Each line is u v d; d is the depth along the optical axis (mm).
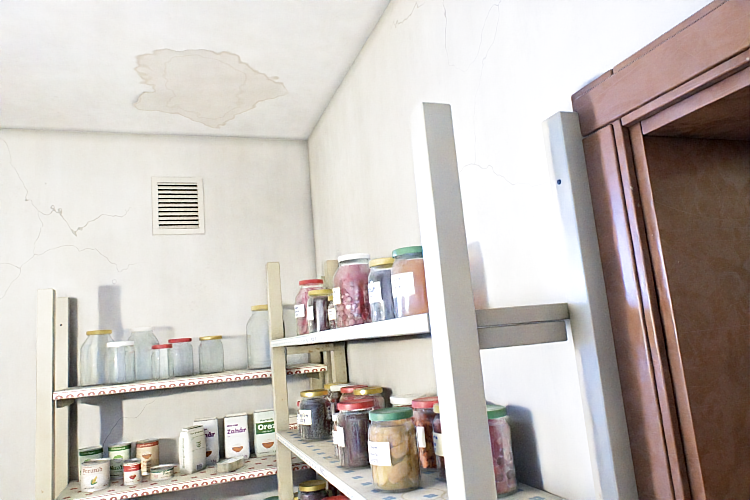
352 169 1860
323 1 1479
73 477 1946
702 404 666
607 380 730
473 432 655
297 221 2383
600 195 760
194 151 2293
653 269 703
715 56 595
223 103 2030
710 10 604
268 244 2323
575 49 827
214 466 1959
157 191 2210
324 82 1938
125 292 2110
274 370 1876
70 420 1975
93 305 2066
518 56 962
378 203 1635
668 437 672
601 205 759
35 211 2060
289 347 1887
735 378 691
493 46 1035
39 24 1469
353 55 1772
